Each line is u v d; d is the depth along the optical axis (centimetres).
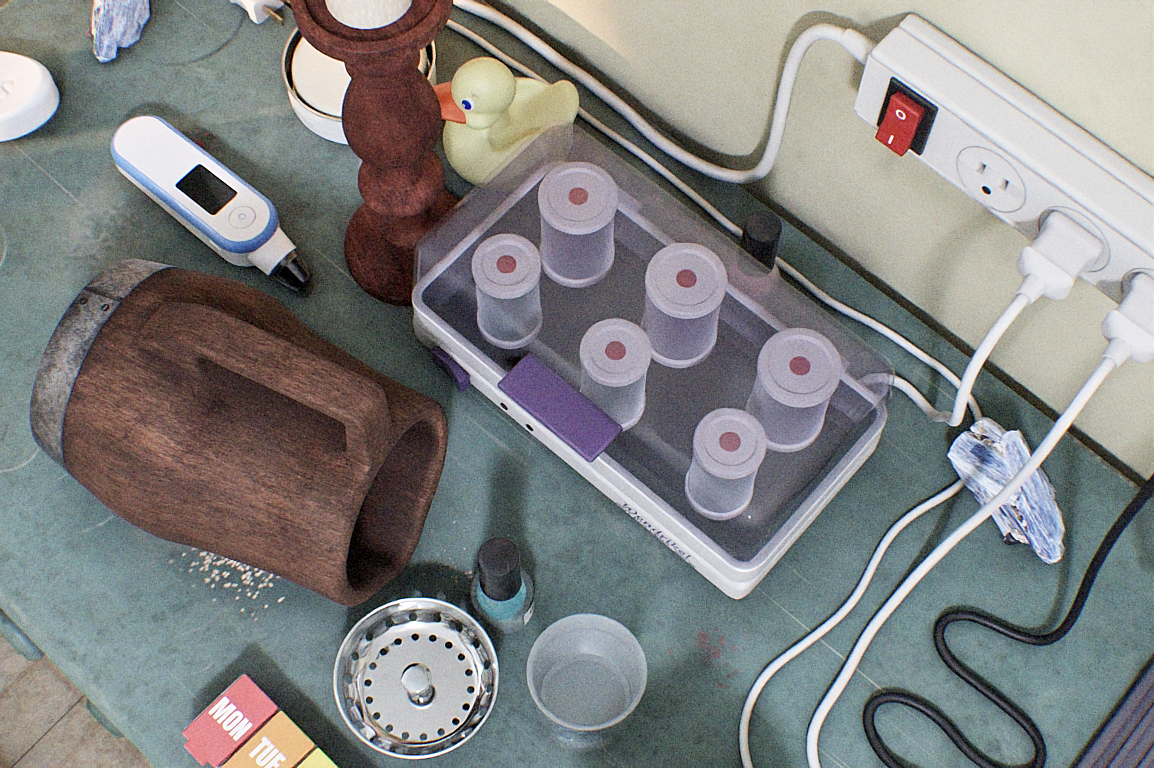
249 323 74.0
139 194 90.9
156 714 78.0
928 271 87.0
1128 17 62.5
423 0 69.2
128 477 72.5
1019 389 88.9
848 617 80.7
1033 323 83.2
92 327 73.3
